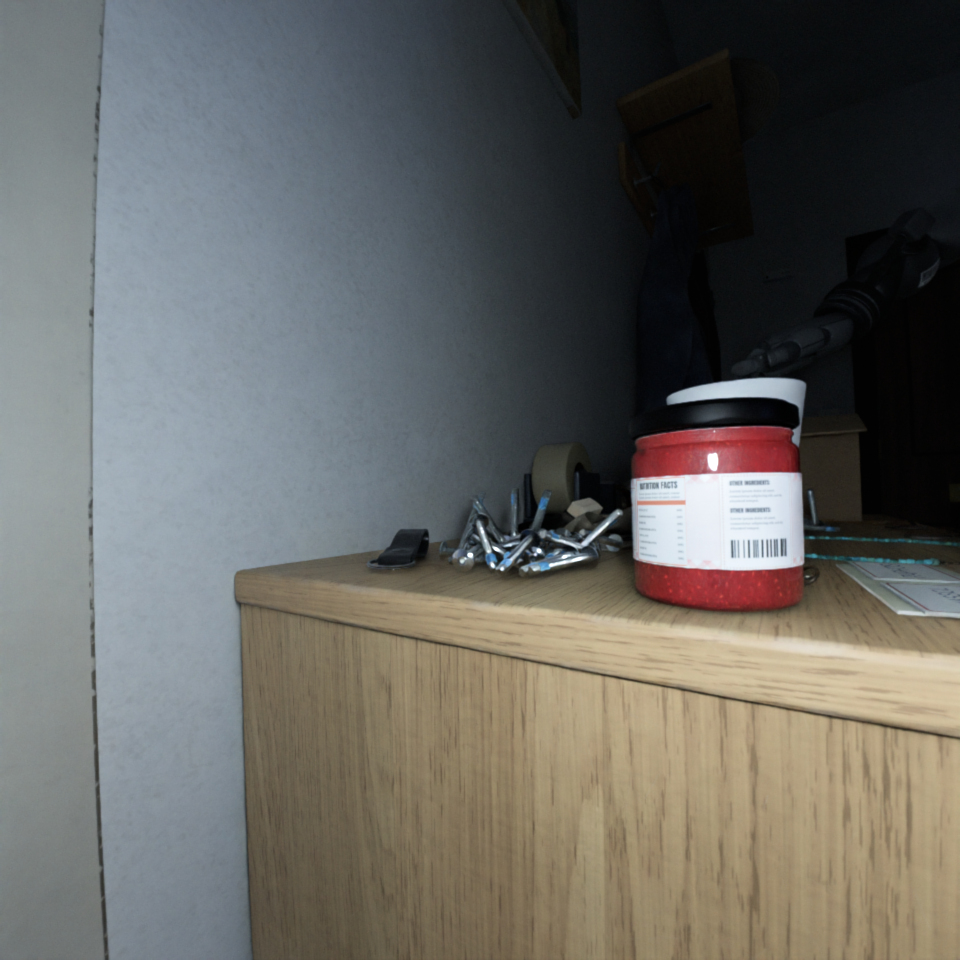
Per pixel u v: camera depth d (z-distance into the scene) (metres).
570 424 0.846
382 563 0.305
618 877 0.171
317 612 0.260
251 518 0.339
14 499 0.223
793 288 2.457
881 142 2.240
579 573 0.268
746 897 0.147
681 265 1.143
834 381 2.359
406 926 0.230
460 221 0.573
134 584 0.275
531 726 0.191
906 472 2.199
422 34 0.520
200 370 0.311
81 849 0.238
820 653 0.134
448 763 0.215
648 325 1.137
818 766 0.137
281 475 0.360
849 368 2.324
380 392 0.451
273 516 0.353
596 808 0.176
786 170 2.470
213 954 0.302
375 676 0.242
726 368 2.640
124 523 0.272
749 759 0.148
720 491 0.169
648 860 0.165
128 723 0.270
